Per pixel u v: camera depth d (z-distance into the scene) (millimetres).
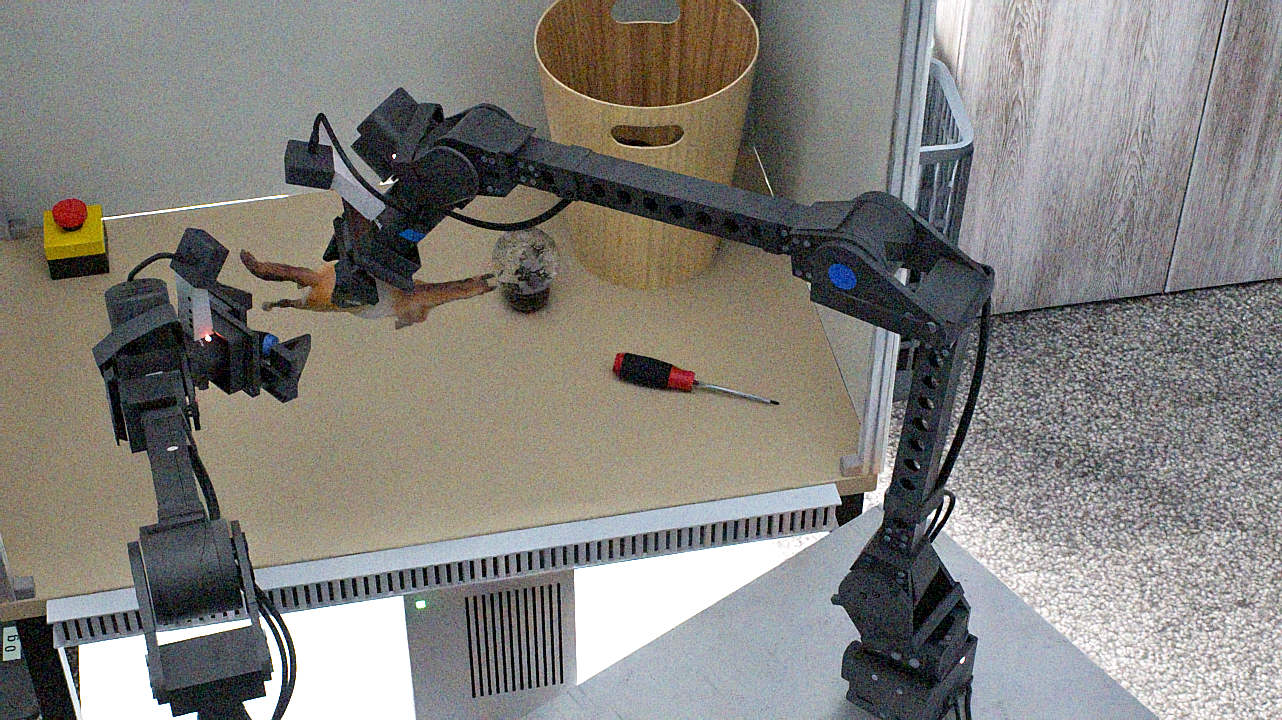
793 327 2678
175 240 2790
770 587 2377
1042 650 2317
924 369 1974
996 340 3727
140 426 2013
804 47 2578
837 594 2197
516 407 2584
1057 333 3739
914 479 2068
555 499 2484
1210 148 3586
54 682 2495
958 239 3410
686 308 2702
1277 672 3239
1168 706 3196
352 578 2412
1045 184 3575
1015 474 3514
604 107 2501
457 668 2798
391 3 2686
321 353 2648
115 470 2516
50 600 2387
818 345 2656
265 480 2504
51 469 2517
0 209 2755
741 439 2548
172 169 2789
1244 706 3196
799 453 2532
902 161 2208
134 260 2764
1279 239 3754
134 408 2007
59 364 2635
